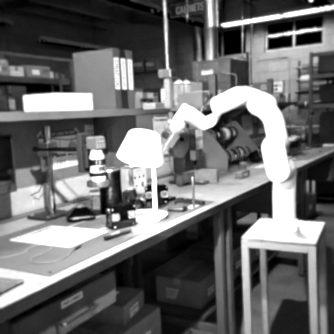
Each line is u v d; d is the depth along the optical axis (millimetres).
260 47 10138
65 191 2390
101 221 1931
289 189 2003
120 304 2162
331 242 4574
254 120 4796
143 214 1941
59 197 2354
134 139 1829
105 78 2340
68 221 1935
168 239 3811
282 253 3769
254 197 3297
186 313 2686
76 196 2461
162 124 3252
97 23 12281
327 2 8122
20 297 1185
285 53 9884
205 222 4202
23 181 2203
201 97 3219
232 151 3461
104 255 1482
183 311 2712
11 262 1456
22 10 10348
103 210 2046
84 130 2556
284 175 1924
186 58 11079
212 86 3932
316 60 9590
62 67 11401
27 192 2177
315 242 1862
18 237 1743
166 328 2517
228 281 2471
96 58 2354
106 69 2329
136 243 1605
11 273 1365
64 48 11449
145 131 1909
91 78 2389
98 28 11413
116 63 2323
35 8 10658
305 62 9702
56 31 11214
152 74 11621
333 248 4387
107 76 2332
